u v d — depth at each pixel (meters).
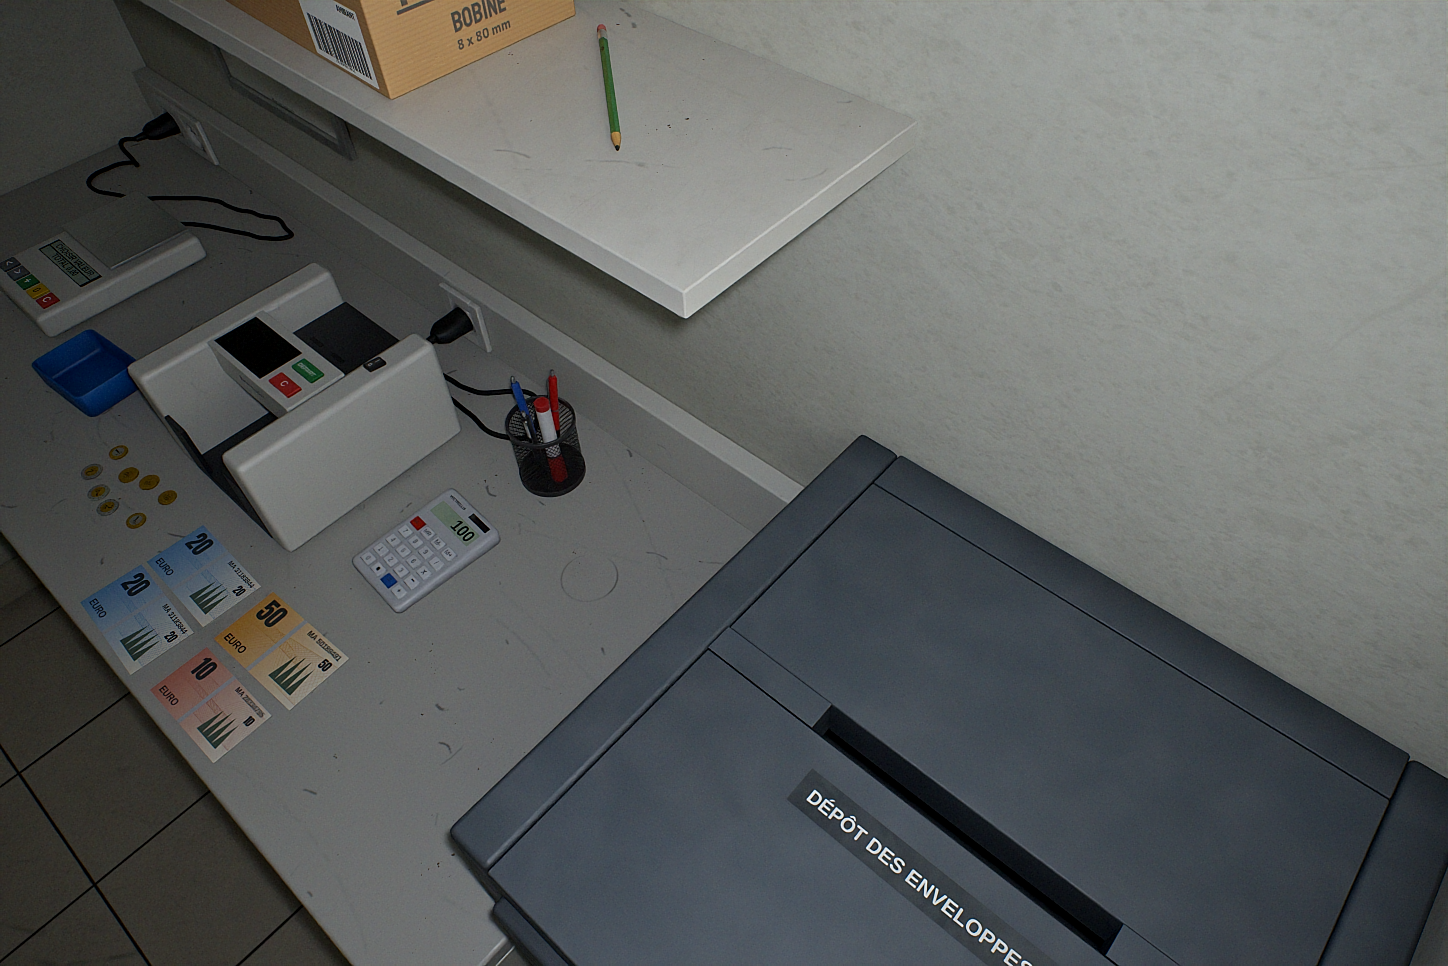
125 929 1.576
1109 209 0.602
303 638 1.048
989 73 0.601
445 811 0.924
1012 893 0.639
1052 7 0.549
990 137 0.628
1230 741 0.704
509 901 0.671
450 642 1.043
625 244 0.574
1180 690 0.730
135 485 1.195
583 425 1.246
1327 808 0.671
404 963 0.839
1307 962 0.609
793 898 0.639
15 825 1.691
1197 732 0.709
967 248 0.696
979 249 0.690
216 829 1.679
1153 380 0.656
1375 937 0.617
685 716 0.725
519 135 0.654
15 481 1.203
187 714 0.993
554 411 1.143
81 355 1.334
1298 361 0.578
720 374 1.024
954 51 0.608
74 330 1.385
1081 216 0.618
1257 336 0.586
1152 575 0.770
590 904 0.639
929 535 0.828
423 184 1.229
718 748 0.708
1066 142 0.594
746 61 0.714
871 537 0.828
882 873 0.648
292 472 1.052
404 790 0.938
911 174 0.690
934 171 0.675
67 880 1.628
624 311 1.081
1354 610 0.659
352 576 1.101
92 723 1.813
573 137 0.651
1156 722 0.714
